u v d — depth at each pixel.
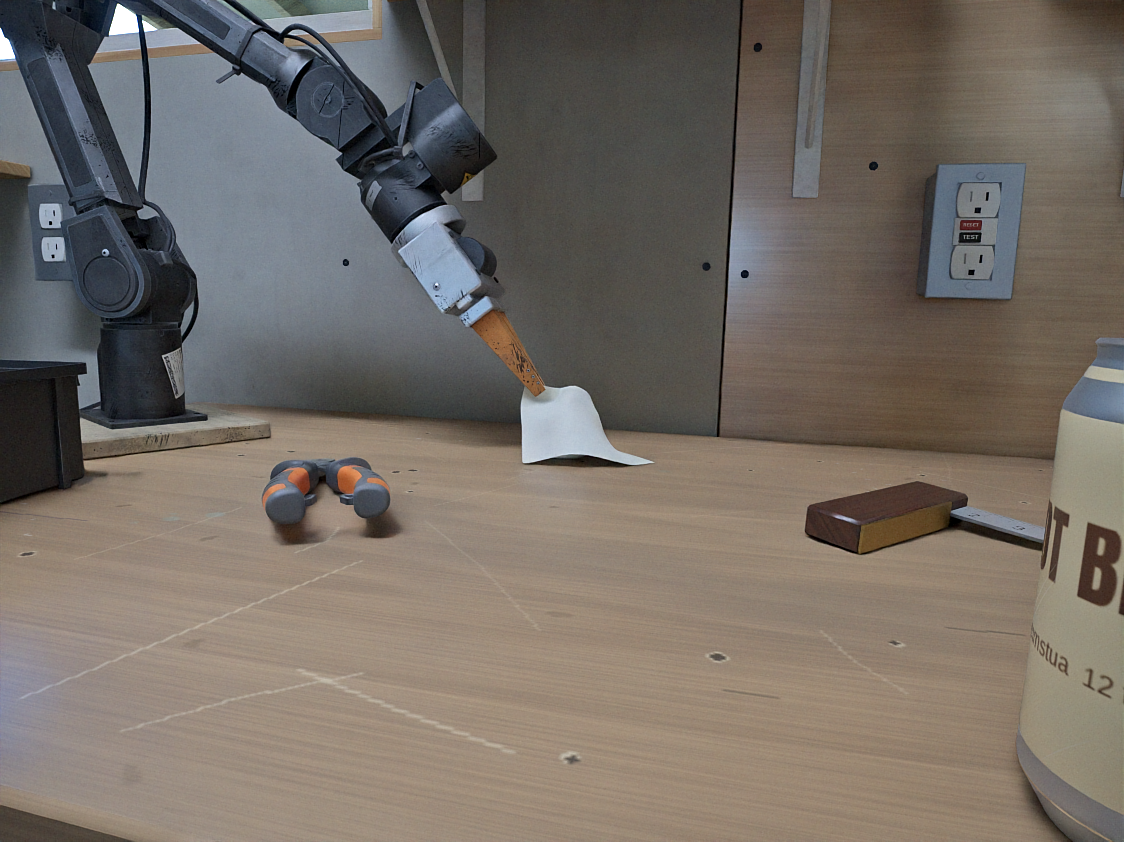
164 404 0.638
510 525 0.422
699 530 0.421
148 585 0.319
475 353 0.803
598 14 0.719
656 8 0.705
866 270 0.692
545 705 0.232
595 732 0.218
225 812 0.179
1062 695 0.170
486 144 0.590
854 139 0.679
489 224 0.778
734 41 0.692
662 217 0.732
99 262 0.595
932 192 0.638
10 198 0.934
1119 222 0.635
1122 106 0.622
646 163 0.728
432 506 0.457
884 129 0.671
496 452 0.629
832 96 0.678
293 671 0.248
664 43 0.708
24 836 0.181
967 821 0.182
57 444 0.466
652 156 0.726
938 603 0.322
